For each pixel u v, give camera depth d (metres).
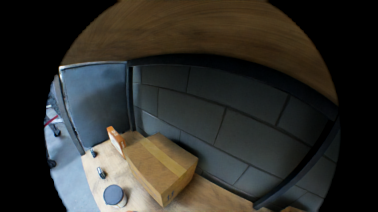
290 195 0.331
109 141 0.651
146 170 0.337
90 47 0.136
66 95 0.343
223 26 0.094
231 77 0.342
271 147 0.345
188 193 0.468
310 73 0.092
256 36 0.090
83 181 0.449
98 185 0.346
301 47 0.054
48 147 0.426
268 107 0.306
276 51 0.103
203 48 0.225
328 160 0.176
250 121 0.366
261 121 0.343
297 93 0.176
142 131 0.901
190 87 0.457
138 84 0.681
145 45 0.225
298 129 0.255
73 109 0.432
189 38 0.166
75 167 0.497
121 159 0.549
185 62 0.332
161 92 0.573
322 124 0.182
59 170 0.369
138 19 0.081
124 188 0.397
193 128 0.542
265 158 0.375
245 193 0.507
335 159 0.148
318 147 0.167
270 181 0.389
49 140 0.495
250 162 0.425
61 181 0.319
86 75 0.431
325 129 0.149
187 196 0.452
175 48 0.260
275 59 0.133
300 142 0.262
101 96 0.627
